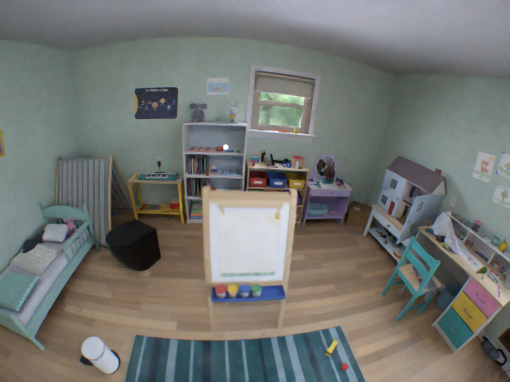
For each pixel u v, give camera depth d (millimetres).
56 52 1395
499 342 874
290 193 1315
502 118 1110
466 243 1480
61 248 1416
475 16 545
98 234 1971
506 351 757
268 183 2780
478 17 536
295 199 1291
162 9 1209
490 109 1227
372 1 892
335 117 2760
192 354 1184
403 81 2435
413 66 1904
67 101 1874
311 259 2338
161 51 2038
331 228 3001
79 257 1538
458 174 1716
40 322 829
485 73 1136
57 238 1444
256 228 1287
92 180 1963
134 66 2040
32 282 927
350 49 2002
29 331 686
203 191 1181
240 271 1327
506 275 1011
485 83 1214
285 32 1820
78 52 1734
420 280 1431
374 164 3183
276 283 1391
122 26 1392
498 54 733
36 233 1478
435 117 1979
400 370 1066
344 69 2478
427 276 1290
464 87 1487
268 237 1313
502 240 1144
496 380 640
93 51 1799
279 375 1115
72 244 1512
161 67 2126
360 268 2221
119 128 2328
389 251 2335
